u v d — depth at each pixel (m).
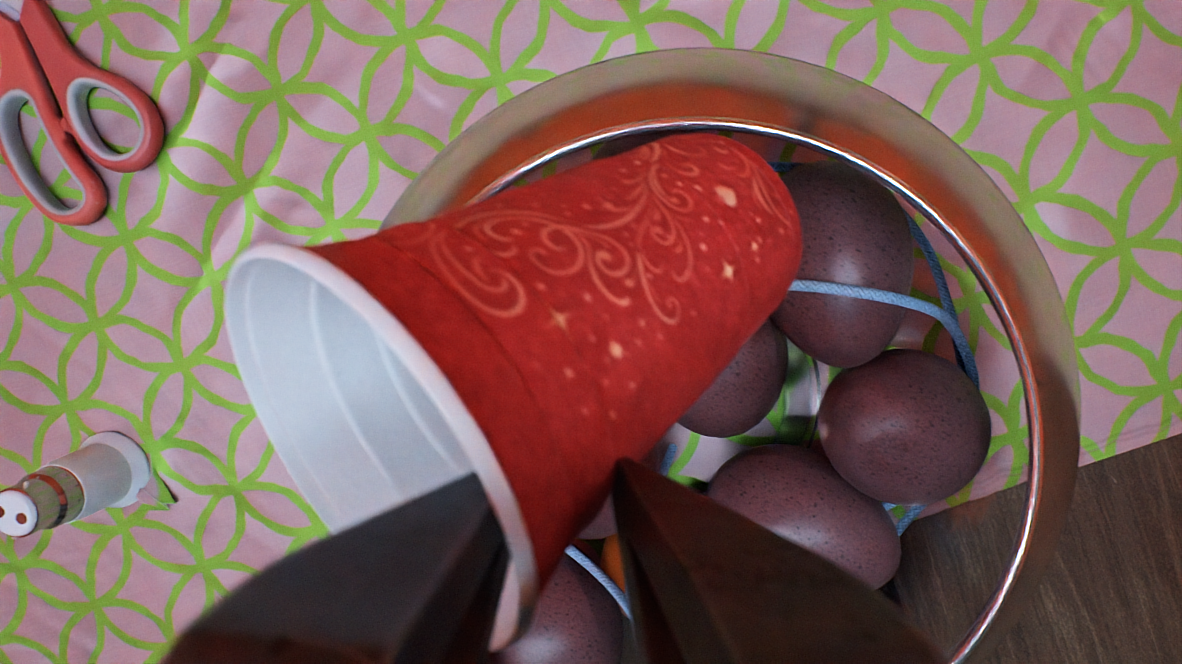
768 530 0.102
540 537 0.117
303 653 0.068
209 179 0.370
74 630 0.410
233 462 0.389
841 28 0.338
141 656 0.409
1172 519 0.356
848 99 0.256
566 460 0.123
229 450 0.389
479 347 0.114
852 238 0.267
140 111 0.357
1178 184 0.335
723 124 0.239
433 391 0.105
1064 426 0.259
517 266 0.129
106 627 0.409
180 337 0.383
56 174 0.376
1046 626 0.367
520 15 0.348
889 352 0.292
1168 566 0.359
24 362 0.391
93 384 0.390
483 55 0.352
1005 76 0.335
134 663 0.410
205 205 0.372
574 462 0.125
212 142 0.368
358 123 0.361
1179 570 0.359
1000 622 0.264
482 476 0.106
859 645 0.072
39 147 0.375
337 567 0.085
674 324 0.145
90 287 0.383
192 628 0.070
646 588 0.120
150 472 0.394
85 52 0.367
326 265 0.112
